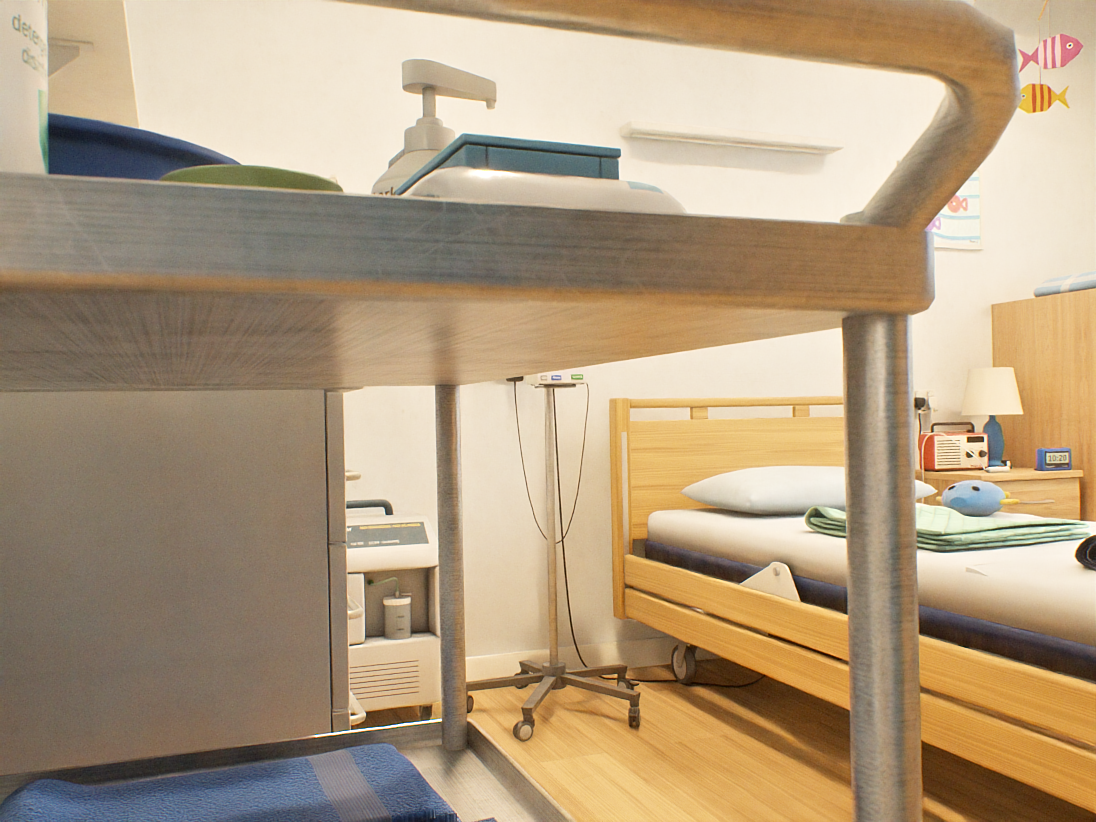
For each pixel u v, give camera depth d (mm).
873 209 357
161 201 267
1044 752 1648
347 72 3045
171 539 963
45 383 761
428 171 437
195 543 971
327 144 3022
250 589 989
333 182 373
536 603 3246
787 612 2338
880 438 362
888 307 354
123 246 264
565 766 2408
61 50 1319
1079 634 1659
